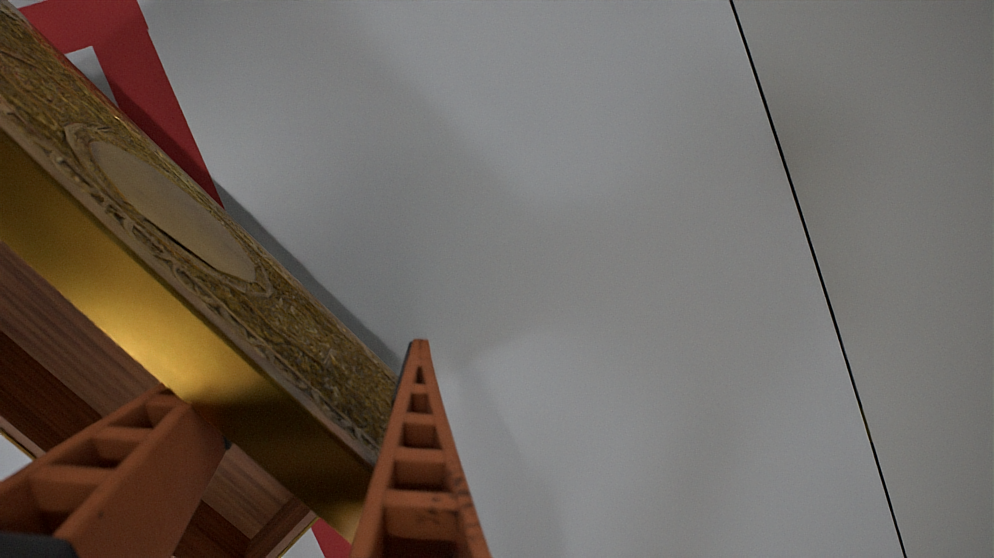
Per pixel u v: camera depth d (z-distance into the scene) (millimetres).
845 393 314
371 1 247
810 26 250
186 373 108
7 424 181
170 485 102
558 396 275
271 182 241
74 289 103
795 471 308
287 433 112
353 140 248
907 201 240
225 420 110
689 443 292
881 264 266
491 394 267
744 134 292
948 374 254
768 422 303
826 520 314
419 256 257
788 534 309
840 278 294
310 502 114
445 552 93
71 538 76
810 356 307
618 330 281
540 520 275
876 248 265
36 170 100
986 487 258
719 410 295
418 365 131
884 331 280
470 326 264
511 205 266
